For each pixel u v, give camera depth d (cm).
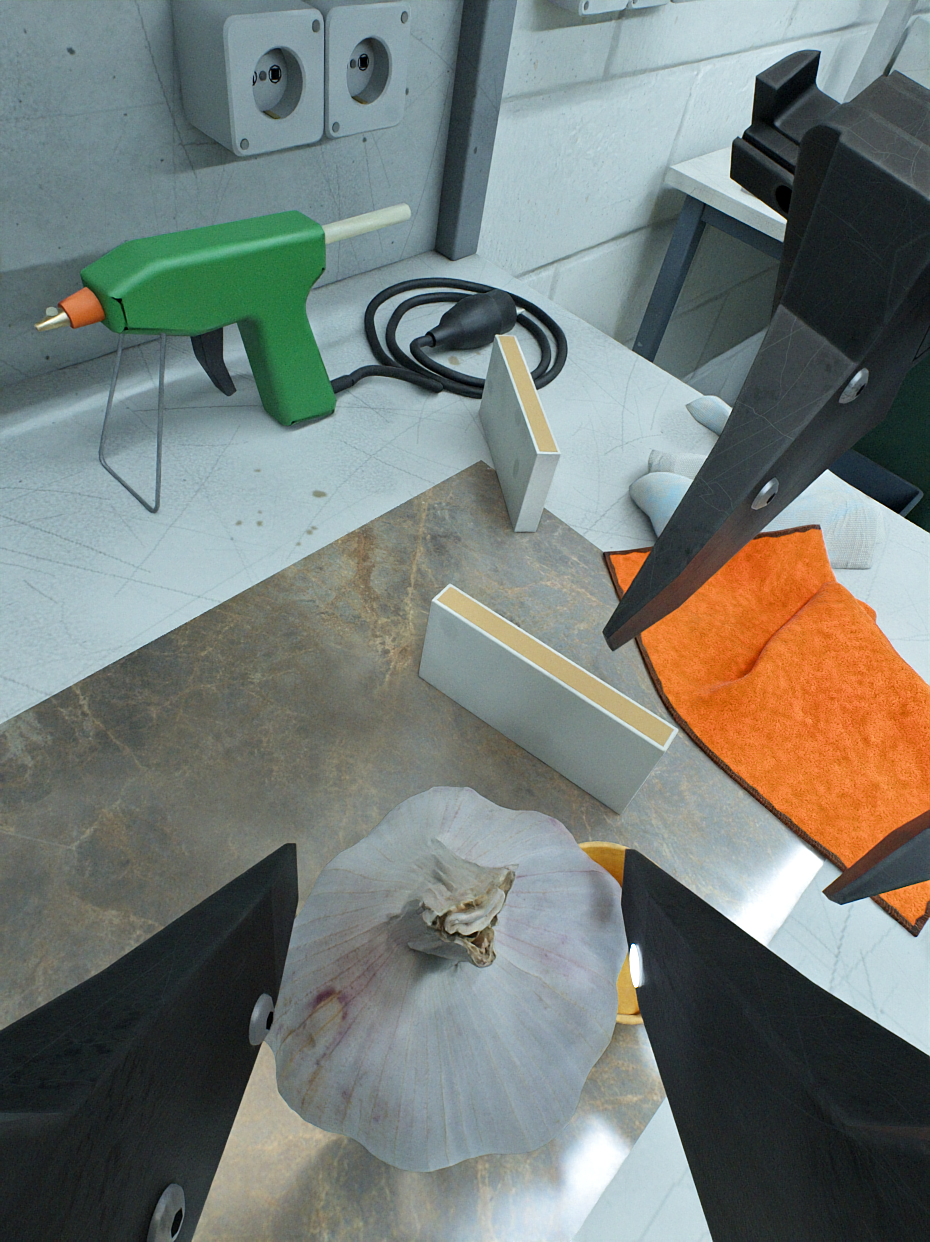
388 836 12.5
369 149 64.0
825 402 12.0
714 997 8.6
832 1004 8.0
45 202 49.1
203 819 37.2
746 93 108.3
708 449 62.9
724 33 96.0
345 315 67.2
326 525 50.9
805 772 43.9
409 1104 10.4
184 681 41.8
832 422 13.3
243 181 57.7
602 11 71.1
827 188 11.6
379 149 64.8
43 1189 6.1
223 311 45.5
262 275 46.0
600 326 119.5
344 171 63.6
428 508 53.3
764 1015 7.8
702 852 40.1
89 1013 7.6
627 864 11.8
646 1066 33.4
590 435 61.7
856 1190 6.2
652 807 41.3
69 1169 6.5
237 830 37.1
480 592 49.1
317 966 11.5
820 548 52.5
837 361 12.0
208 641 43.7
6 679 40.4
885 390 14.6
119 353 46.6
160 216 54.8
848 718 45.5
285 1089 11.3
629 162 98.2
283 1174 29.2
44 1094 6.6
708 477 12.6
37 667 41.1
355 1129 11.0
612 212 102.4
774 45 106.5
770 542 51.2
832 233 11.7
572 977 11.2
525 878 11.7
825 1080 6.9
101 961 32.8
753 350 180.8
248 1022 9.9
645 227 111.5
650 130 97.3
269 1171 29.2
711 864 39.8
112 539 47.4
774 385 12.4
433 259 75.9
